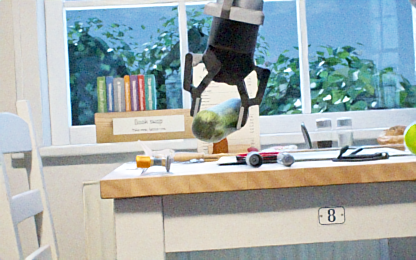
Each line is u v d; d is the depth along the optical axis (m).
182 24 2.296
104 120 2.115
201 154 1.589
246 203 1.149
